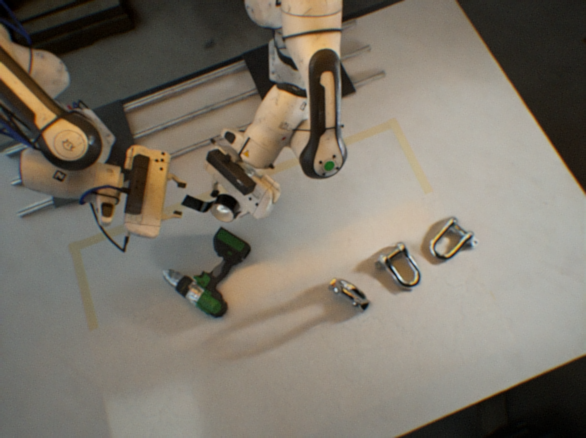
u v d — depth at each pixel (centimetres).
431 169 126.9
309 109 77.8
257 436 108.1
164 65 250.7
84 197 83.0
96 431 111.0
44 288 123.1
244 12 258.7
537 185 123.5
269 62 137.3
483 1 250.7
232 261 116.5
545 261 117.0
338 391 110.1
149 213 90.1
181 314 118.3
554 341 110.8
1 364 117.5
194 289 114.6
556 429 183.2
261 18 102.0
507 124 129.7
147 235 89.1
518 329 112.2
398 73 137.3
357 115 133.7
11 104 68.7
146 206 90.0
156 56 253.0
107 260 124.5
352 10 254.4
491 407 182.3
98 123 134.2
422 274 117.7
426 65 137.5
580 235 118.5
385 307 115.6
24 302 122.2
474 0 251.3
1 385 115.8
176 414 110.8
